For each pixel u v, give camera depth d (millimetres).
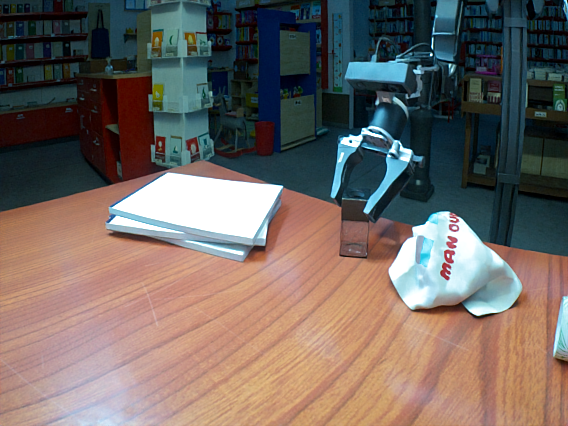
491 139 4419
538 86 2241
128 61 3625
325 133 5262
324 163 3885
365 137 517
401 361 276
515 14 589
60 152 4216
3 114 3919
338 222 589
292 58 4644
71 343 281
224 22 7491
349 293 394
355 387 256
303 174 3543
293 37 4639
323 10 5685
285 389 262
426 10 2608
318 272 445
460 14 658
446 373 246
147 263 458
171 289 404
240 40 7216
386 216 2479
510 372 217
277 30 4254
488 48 8045
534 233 1810
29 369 228
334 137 5118
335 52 5727
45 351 258
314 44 4865
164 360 288
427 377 249
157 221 523
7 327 268
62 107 4696
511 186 616
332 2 5705
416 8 2658
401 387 246
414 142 2736
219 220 530
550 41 6487
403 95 514
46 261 416
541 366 204
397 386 248
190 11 2264
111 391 238
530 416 163
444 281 331
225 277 438
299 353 305
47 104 4650
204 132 2472
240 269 457
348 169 536
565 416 141
